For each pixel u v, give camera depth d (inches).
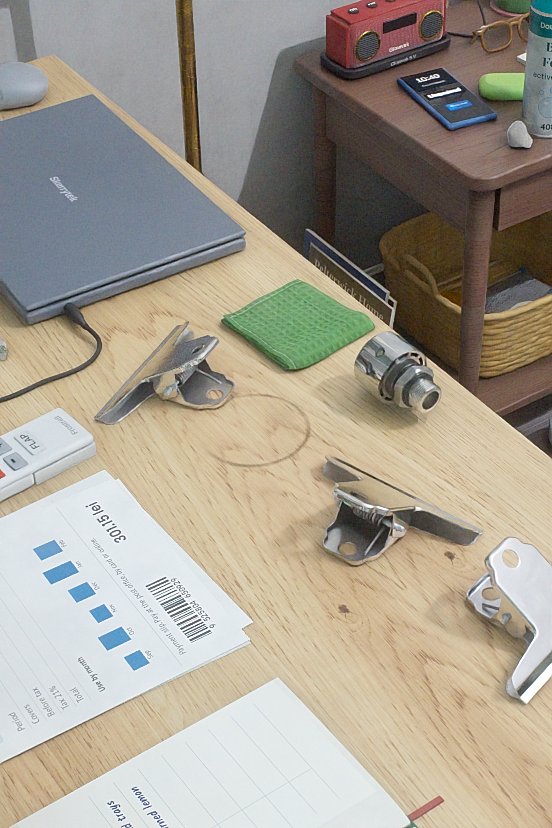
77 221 59.81
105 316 56.60
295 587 45.82
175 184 61.73
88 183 61.96
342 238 101.01
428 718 41.92
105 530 47.79
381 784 40.29
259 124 92.07
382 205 101.46
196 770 40.34
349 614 44.93
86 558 46.87
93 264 57.50
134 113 86.64
